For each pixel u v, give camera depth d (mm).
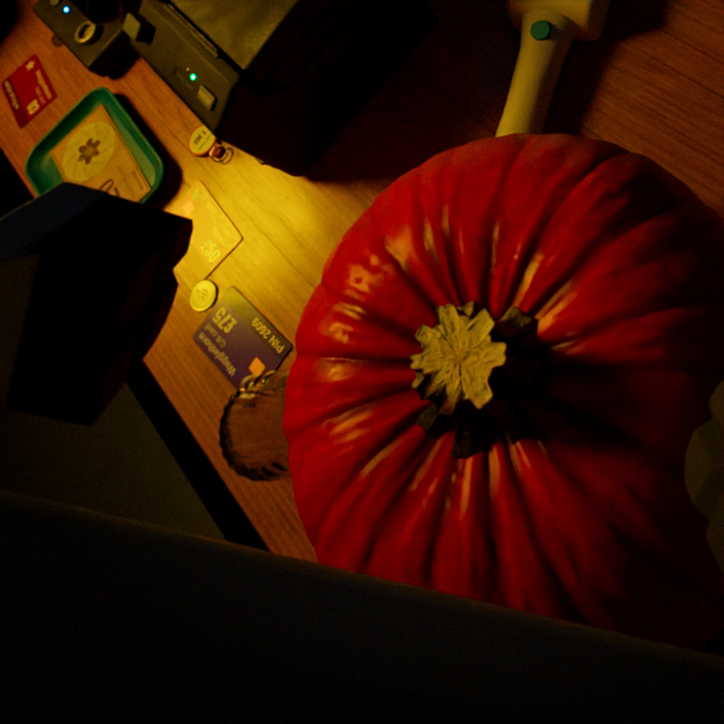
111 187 643
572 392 256
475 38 591
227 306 556
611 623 236
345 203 563
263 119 508
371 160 573
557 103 541
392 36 566
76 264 62
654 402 247
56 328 63
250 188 600
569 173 305
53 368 64
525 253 282
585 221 283
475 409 258
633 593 234
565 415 254
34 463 1621
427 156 558
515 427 257
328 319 302
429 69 593
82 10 565
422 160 558
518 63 529
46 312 63
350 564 264
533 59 521
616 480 239
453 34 600
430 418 268
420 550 250
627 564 235
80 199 72
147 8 536
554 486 244
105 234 67
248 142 508
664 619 239
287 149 545
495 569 242
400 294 293
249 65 473
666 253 277
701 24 531
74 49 704
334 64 532
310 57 509
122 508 1505
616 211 287
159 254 72
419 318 288
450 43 597
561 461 246
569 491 242
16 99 746
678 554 238
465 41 593
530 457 251
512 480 250
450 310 252
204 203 607
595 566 235
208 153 626
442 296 288
